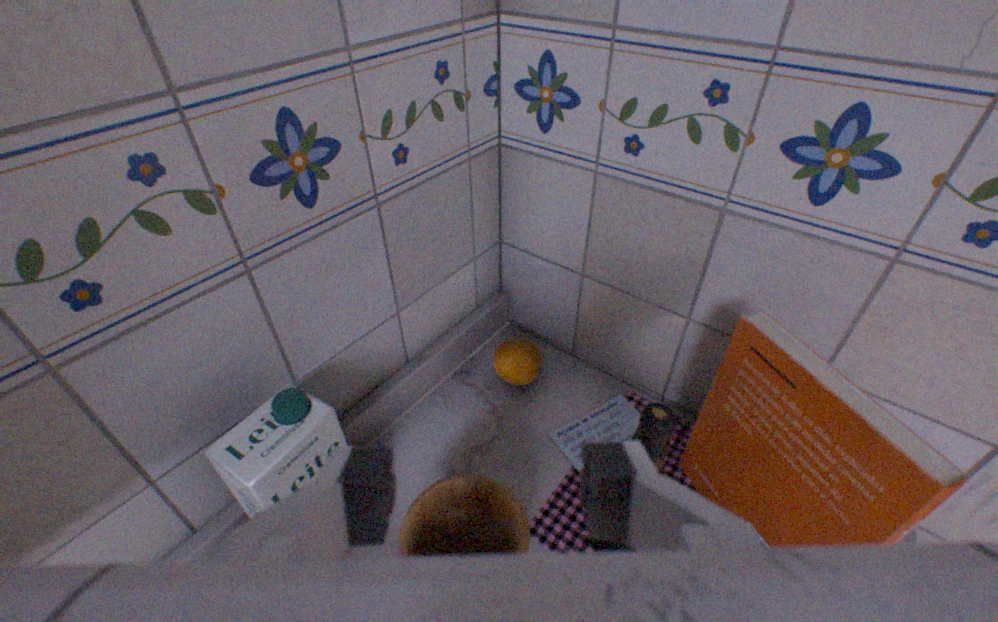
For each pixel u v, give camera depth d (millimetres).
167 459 441
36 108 282
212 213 385
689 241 544
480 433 654
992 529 500
